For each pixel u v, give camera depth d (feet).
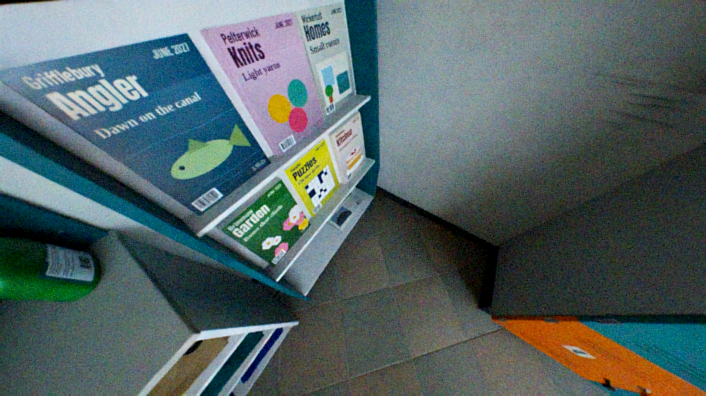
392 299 3.392
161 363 0.940
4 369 0.908
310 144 1.785
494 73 1.989
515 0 1.589
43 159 0.608
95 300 1.094
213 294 1.683
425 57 2.238
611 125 1.779
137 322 1.038
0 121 0.599
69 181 0.665
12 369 0.909
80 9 0.750
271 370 2.768
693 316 1.191
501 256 3.445
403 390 2.686
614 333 1.620
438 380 2.762
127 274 1.185
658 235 1.535
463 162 2.922
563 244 2.335
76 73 0.741
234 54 1.144
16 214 0.989
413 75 2.451
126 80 0.847
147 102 0.922
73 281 1.033
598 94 1.692
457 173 3.126
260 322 1.889
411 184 3.965
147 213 0.875
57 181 0.644
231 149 1.323
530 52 1.745
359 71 2.276
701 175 1.469
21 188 0.994
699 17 1.228
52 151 0.691
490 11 1.708
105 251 1.268
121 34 0.848
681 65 1.377
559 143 2.093
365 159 3.237
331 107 2.145
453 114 2.510
